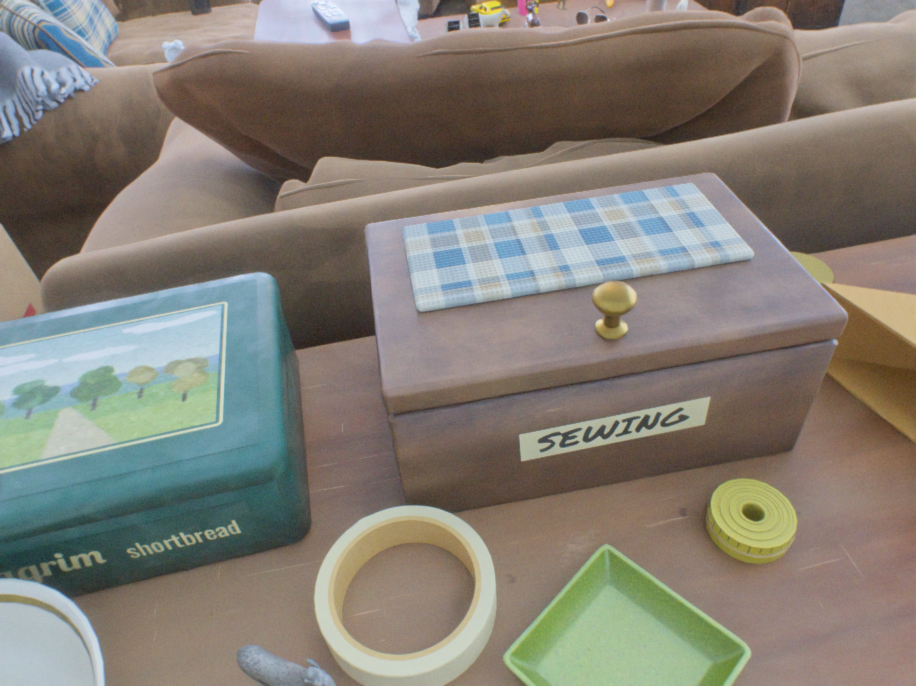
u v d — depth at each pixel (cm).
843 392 45.6
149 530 35.8
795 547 37.4
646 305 36.4
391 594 37.3
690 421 38.4
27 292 85.9
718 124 68.9
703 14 63.0
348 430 46.5
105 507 33.6
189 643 36.0
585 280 37.8
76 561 36.1
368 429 46.4
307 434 46.5
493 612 34.7
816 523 38.4
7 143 139.6
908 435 42.2
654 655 33.2
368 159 82.9
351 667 32.5
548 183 56.6
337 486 43.0
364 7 164.1
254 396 37.5
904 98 72.7
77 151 142.9
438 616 36.1
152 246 54.7
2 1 148.9
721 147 58.3
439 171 70.8
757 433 40.3
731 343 34.6
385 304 38.3
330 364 51.7
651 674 32.5
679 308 36.0
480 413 35.1
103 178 148.3
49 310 54.6
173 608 37.6
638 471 41.0
